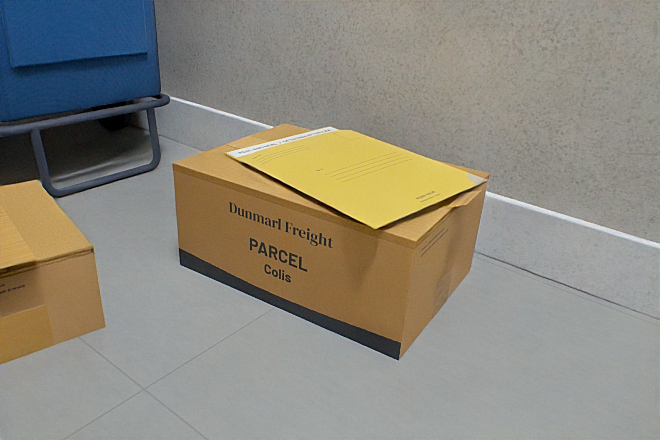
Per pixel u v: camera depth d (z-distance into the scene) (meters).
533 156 0.689
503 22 0.660
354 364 0.546
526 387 0.530
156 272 0.677
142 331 0.574
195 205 0.640
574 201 0.675
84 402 0.482
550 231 0.694
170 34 1.052
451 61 0.717
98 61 0.861
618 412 0.507
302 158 0.632
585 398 0.521
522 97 0.674
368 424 0.477
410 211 0.527
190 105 1.063
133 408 0.479
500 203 0.724
